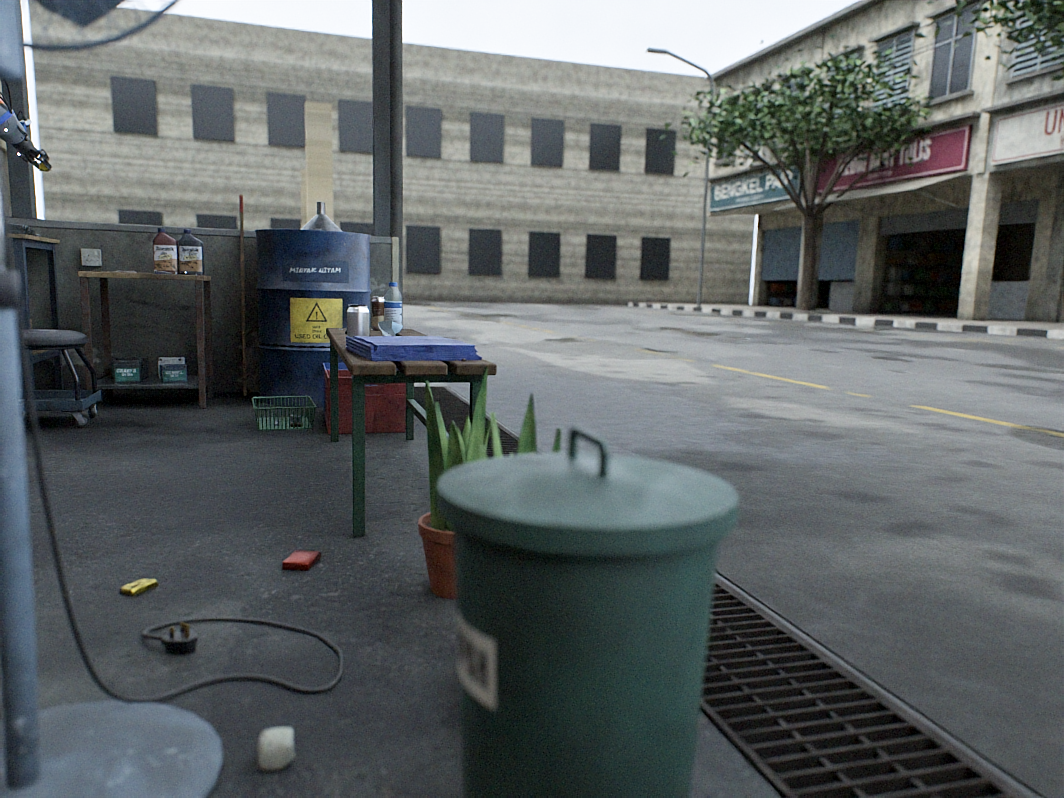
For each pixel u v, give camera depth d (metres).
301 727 1.174
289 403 4.096
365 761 1.095
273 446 3.122
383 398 3.441
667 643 0.804
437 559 1.640
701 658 0.862
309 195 11.069
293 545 1.968
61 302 4.249
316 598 1.645
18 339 0.928
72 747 1.030
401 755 1.111
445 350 2.045
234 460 2.865
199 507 2.272
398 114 4.750
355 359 1.995
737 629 1.579
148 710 1.152
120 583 1.703
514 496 0.804
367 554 1.916
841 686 1.362
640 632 0.786
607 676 0.786
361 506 2.039
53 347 3.327
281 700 1.247
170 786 0.987
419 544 1.999
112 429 3.378
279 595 1.656
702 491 0.850
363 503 2.039
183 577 1.744
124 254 4.299
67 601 1.024
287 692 1.271
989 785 1.101
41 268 4.201
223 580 1.731
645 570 0.774
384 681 1.312
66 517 2.152
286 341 4.057
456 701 1.256
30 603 0.938
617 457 0.957
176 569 1.790
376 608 1.602
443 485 0.872
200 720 1.158
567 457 0.945
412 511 2.286
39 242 3.929
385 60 4.562
